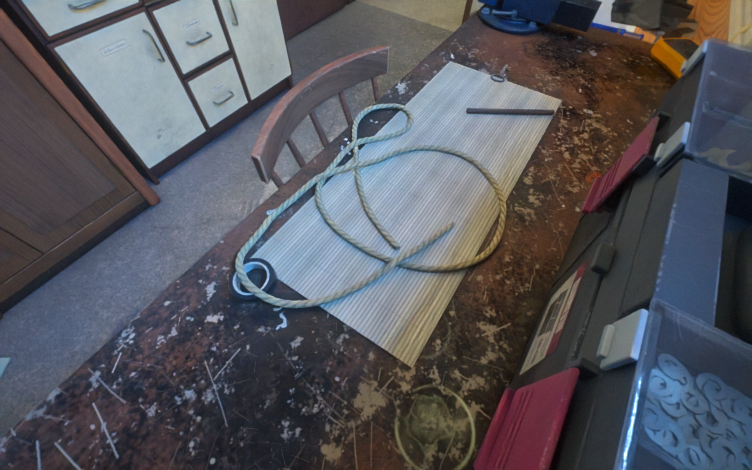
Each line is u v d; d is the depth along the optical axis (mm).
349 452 301
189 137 1467
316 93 576
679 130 221
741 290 168
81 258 1250
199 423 310
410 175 495
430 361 349
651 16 868
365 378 337
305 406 321
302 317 371
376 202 463
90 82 1074
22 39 847
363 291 387
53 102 958
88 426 306
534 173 511
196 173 1512
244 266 385
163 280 1211
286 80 1861
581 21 717
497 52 714
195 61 1331
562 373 167
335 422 314
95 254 1261
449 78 645
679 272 158
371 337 357
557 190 492
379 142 534
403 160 512
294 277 394
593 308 205
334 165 496
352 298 382
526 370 299
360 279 396
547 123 576
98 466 290
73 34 988
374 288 390
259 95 1693
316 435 308
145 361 339
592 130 575
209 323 364
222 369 338
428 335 360
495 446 200
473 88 628
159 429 307
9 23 816
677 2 897
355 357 348
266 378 334
